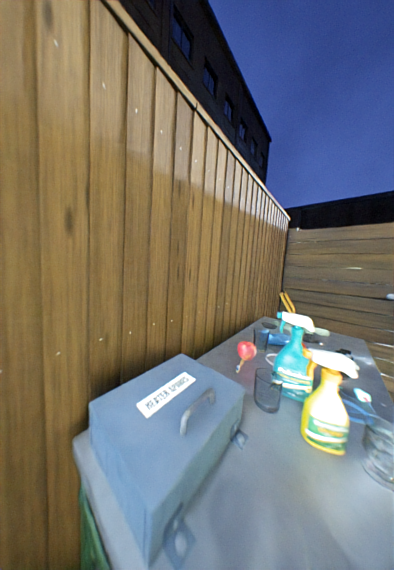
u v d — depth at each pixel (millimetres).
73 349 440
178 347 765
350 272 1766
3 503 365
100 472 317
